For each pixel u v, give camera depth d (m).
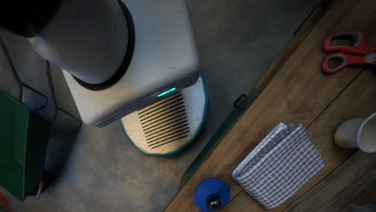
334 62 0.216
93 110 0.278
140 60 0.221
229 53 0.772
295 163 0.276
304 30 0.522
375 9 0.177
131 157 1.247
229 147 0.345
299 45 0.220
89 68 0.201
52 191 1.665
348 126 0.235
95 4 0.133
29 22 0.109
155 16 0.186
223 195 0.351
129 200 1.472
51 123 0.962
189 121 0.806
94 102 0.270
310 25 0.507
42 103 1.171
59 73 1.021
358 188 0.308
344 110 0.248
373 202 0.311
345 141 0.248
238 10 0.651
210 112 0.958
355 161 0.284
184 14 0.179
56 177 1.546
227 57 0.785
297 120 0.283
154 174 1.276
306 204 0.363
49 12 0.125
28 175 0.986
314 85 0.244
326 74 0.229
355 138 0.221
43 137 0.948
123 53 0.210
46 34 0.141
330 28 0.195
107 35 0.169
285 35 0.656
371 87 0.216
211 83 0.874
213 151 0.358
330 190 0.330
